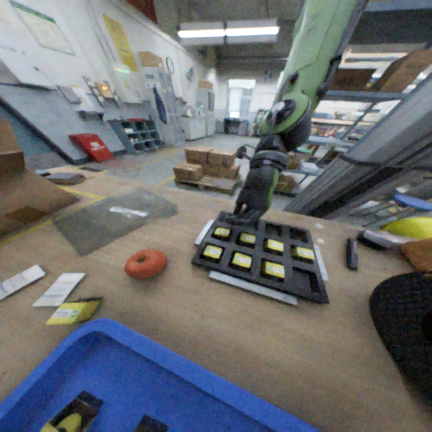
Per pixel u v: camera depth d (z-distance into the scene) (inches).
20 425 4.11
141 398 4.72
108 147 99.85
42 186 11.04
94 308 6.47
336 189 18.30
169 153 123.92
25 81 56.16
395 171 14.85
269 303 7.43
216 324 6.55
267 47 169.37
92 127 86.41
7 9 49.56
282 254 9.30
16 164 8.74
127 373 5.15
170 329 6.30
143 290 7.56
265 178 6.87
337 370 5.59
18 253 8.88
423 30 27.09
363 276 9.09
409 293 6.25
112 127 95.72
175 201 15.04
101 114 85.02
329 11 4.93
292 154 132.26
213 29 100.71
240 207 10.02
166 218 12.63
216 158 66.47
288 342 6.19
